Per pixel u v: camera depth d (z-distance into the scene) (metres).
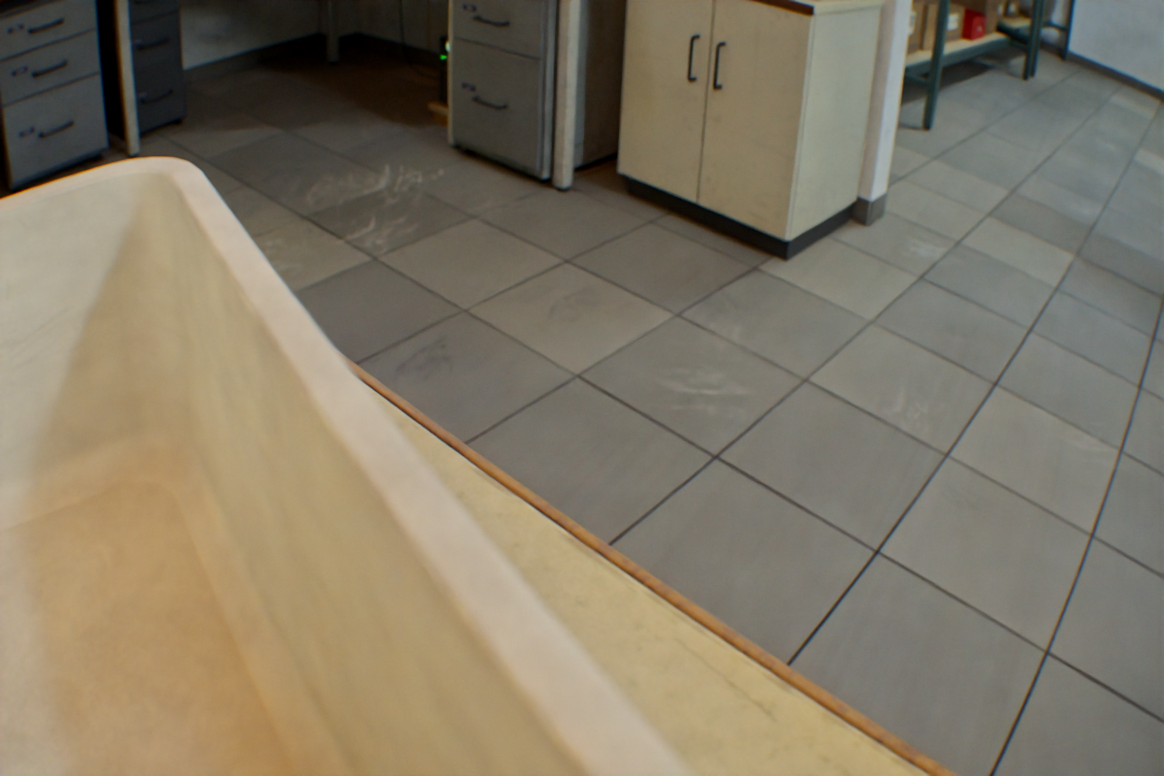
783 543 1.409
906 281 2.213
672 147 2.338
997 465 1.593
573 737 0.059
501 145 2.578
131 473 0.159
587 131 2.600
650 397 1.726
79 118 2.581
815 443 1.630
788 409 1.715
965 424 1.700
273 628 0.127
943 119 3.572
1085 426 1.713
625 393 1.733
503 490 0.176
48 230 0.138
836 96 2.153
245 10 3.545
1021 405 1.768
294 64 3.693
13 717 0.111
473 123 2.631
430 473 0.082
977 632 1.247
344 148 2.790
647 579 0.159
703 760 0.127
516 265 2.149
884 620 1.273
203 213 0.128
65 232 0.141
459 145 2.802
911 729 1.106
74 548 0.142
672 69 2.252
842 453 1.608
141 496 0.155
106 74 2.863
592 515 1.447
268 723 0.119
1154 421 1.742
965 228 2.556
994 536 1.427
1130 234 2.717
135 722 0.115
